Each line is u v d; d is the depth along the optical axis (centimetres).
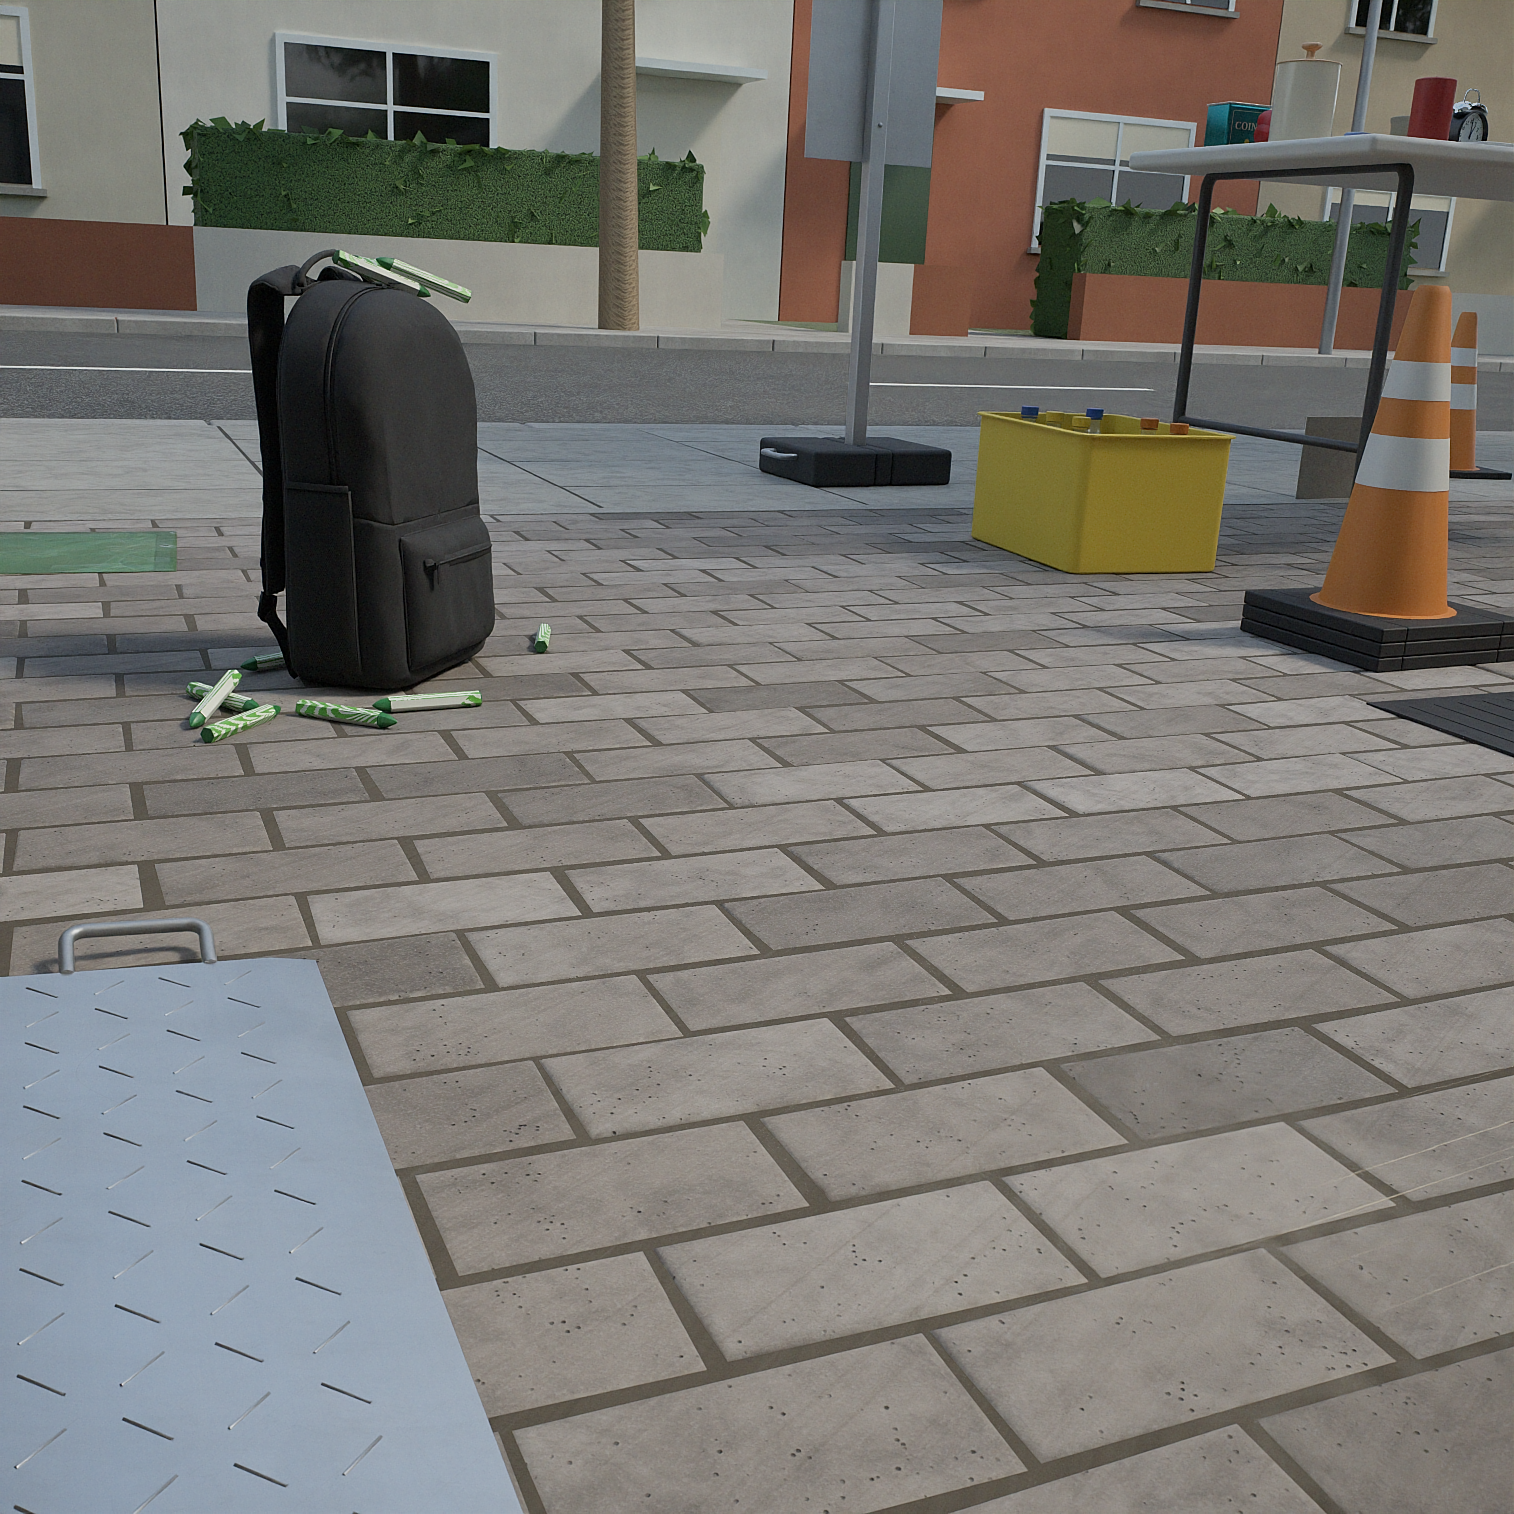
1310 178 320.6
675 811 147.4
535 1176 87.5
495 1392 70.6
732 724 175.9
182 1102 91.1
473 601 188.7
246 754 158.0
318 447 173.0
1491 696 204.2
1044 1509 65.4
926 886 131.6
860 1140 92.4
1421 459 219.1
